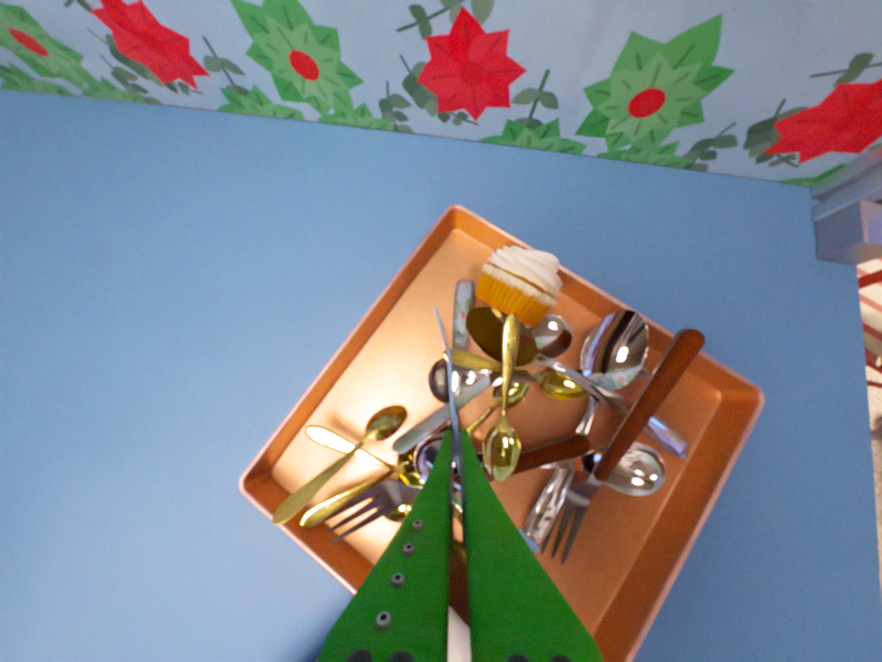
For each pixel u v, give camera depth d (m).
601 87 0.242
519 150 0.313
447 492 0.100
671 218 0.290
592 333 0.242
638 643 0.193
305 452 0.260
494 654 0.051
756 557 0.230
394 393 0.267
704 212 0.290
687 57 0.211
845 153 0.253
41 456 0.270
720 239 0.284
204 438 0.267
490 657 0.050
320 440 0.237
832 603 0.221
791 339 0.262
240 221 0.310
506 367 0.219
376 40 0.239
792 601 0.223
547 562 0.235
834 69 0.200
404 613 0.058
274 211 0.311
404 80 0.268
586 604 0.228
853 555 0.227
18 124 0.352
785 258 0.277
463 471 0.115
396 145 0.321
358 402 0.267
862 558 0.226
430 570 0.068
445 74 0.256
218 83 0.305
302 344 0.281
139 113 0.346
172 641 0.235
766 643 0.218
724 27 0.191
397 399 0.266
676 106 0.245
